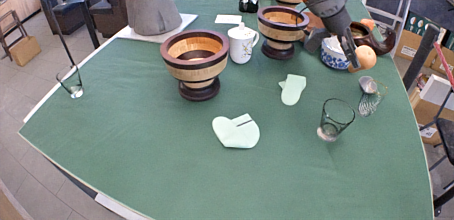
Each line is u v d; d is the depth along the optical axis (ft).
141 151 1.695
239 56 2.397
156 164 1.618
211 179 1.544
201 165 1.623
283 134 1.825
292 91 2.157
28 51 7.422
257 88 2.224
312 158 1.658
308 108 2.035
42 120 1.893
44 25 10.707
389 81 2.373
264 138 1.798
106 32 8.080
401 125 1.872
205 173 1.577
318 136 1.806
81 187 2.741
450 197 2.842
